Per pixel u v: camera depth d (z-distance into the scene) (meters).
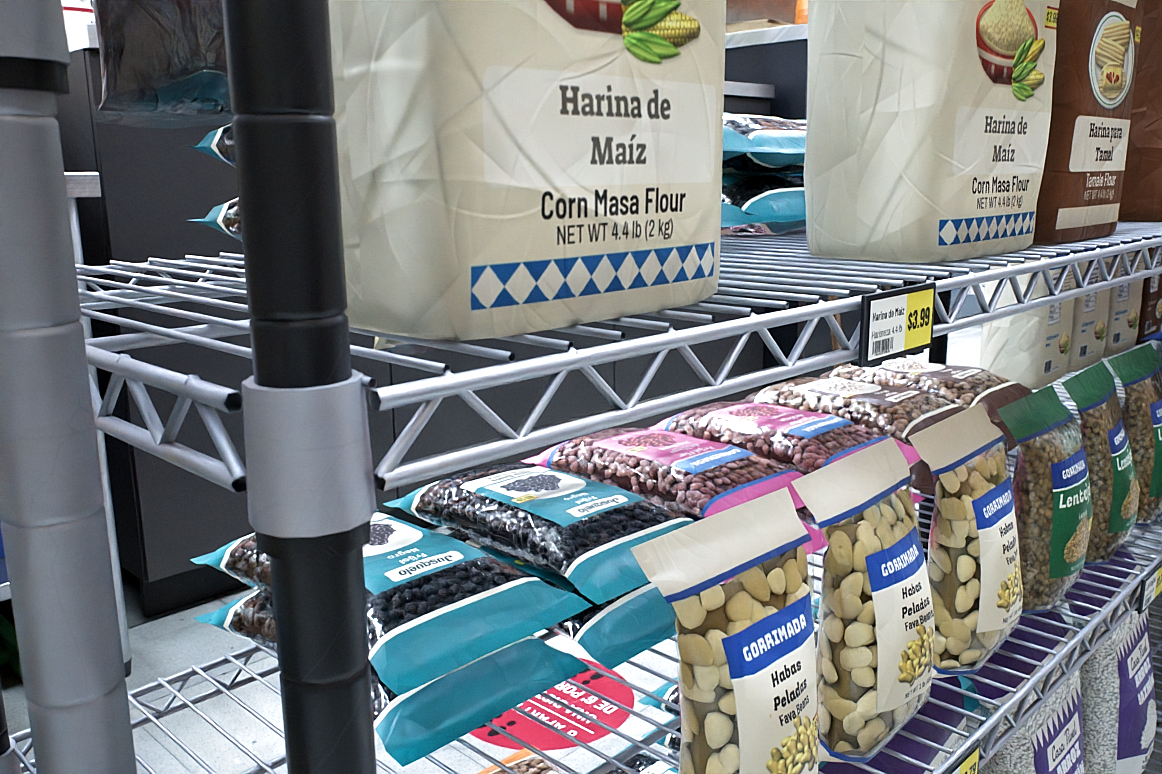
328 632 0.269
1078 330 1.595
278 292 0.248
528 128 0.315
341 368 0.260
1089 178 0.689
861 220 0.572
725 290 0.456
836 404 1.125
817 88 0.581
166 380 0.289
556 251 0.333
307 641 0.268
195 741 1.519
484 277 0.316
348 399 0.259
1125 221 0.947
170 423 0.294
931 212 0.548
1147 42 0.899
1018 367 1.490
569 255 0.338
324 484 0.257
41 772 0.268
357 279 0.336
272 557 0.262
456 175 0.304
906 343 0.471
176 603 1.983
